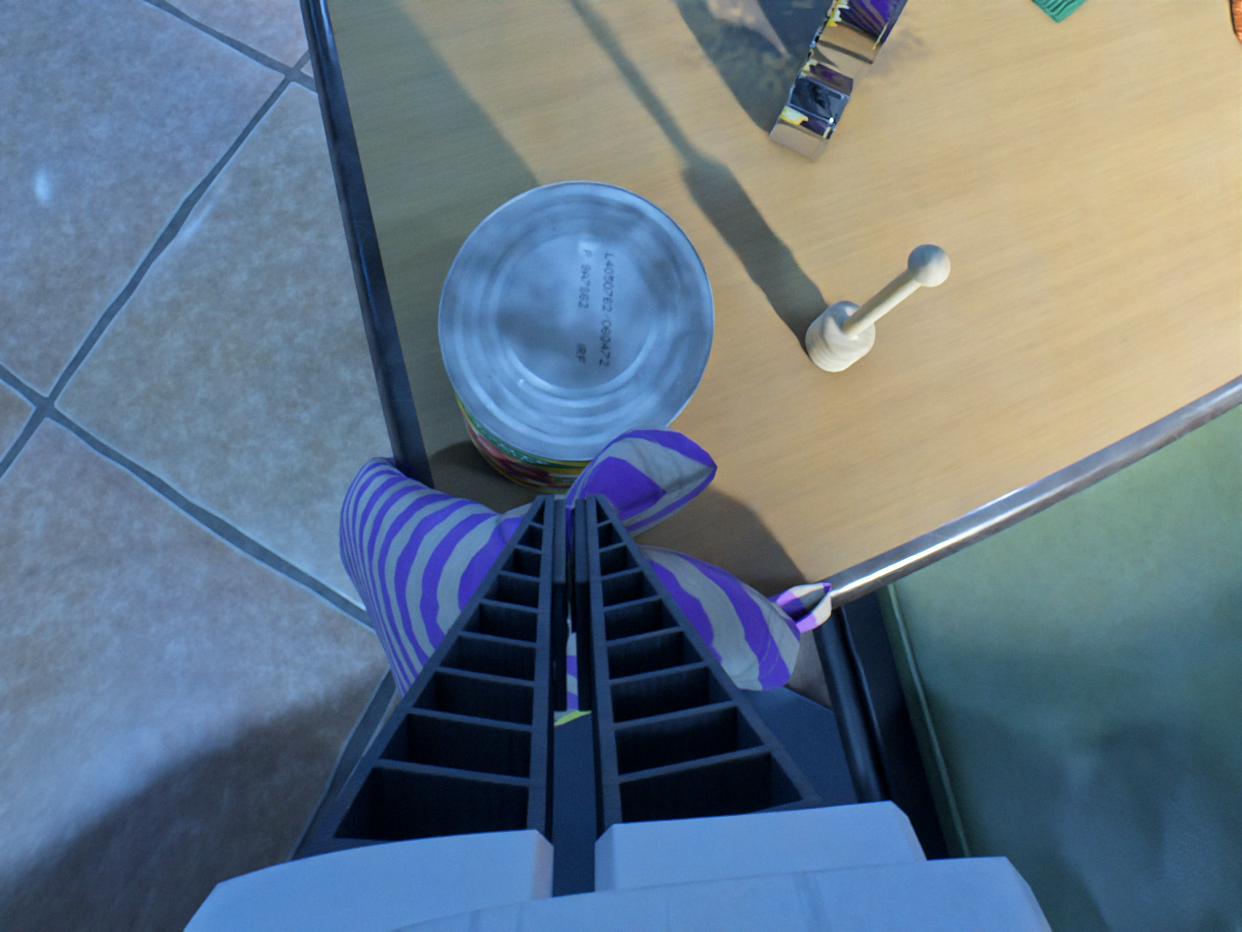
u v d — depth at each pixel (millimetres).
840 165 414
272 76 1162
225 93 1143
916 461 355
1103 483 598
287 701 831
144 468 919
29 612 837
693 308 273
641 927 58
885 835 75
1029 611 551
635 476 187
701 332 270
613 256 277
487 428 249
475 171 389
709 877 71
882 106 432
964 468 356
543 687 106
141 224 1048
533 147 398
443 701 107
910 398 367
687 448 203
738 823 76
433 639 237
